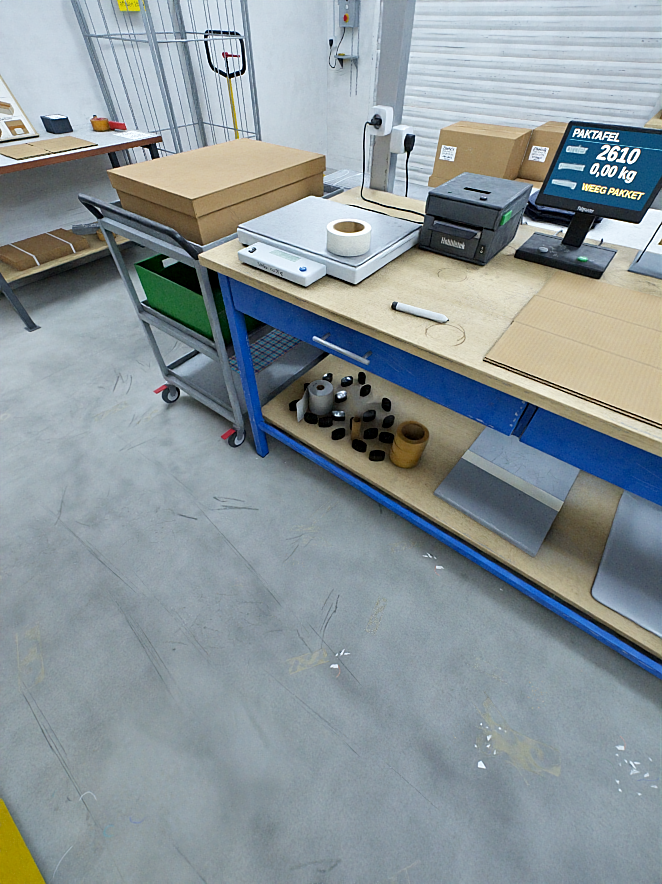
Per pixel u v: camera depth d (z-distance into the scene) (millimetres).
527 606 1306
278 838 944
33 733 1078
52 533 1480
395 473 1367
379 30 3509
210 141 3377
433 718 1100
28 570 1383
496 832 954
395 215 1269
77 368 2153
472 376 747
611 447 693
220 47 3106
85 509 1550
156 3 2669
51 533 1480
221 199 1161
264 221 1089
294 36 3559
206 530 1489
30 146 2184
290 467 1695
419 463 1398
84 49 2486
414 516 1274
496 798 993
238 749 1053
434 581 1360
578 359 738
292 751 1050
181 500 1579
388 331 814
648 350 757
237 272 1000
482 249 985
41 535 1474
